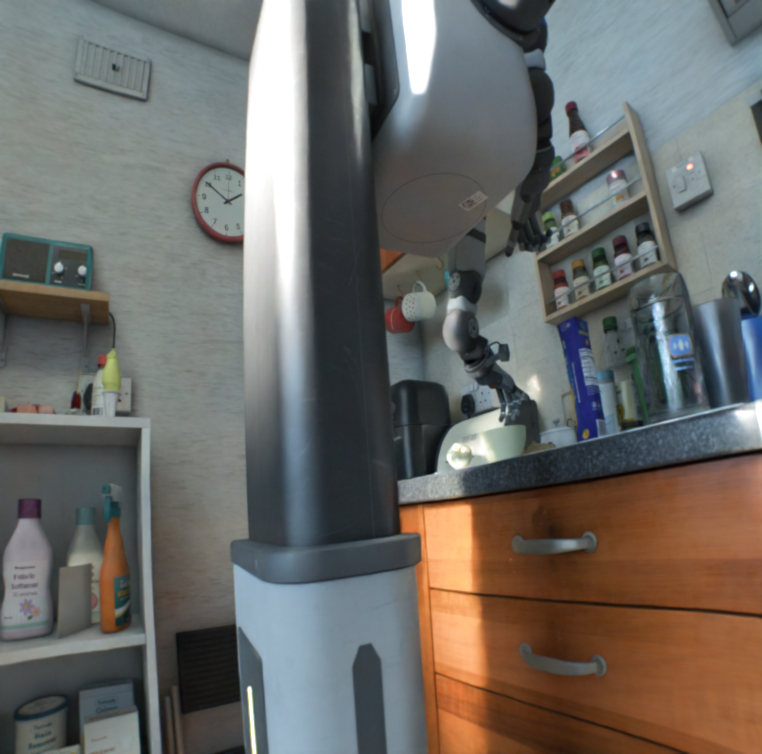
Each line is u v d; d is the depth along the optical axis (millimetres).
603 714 516
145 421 919
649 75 991
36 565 816
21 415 778
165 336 1238
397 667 253
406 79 358
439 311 1702
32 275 965
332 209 308
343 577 248
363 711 239
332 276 298
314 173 307
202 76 1445
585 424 618
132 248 1221
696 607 432
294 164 307
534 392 1307
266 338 323
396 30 375
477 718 709
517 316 1371
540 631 615
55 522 984
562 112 1225
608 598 526
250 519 382
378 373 301
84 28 1230
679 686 440
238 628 354
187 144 1372
